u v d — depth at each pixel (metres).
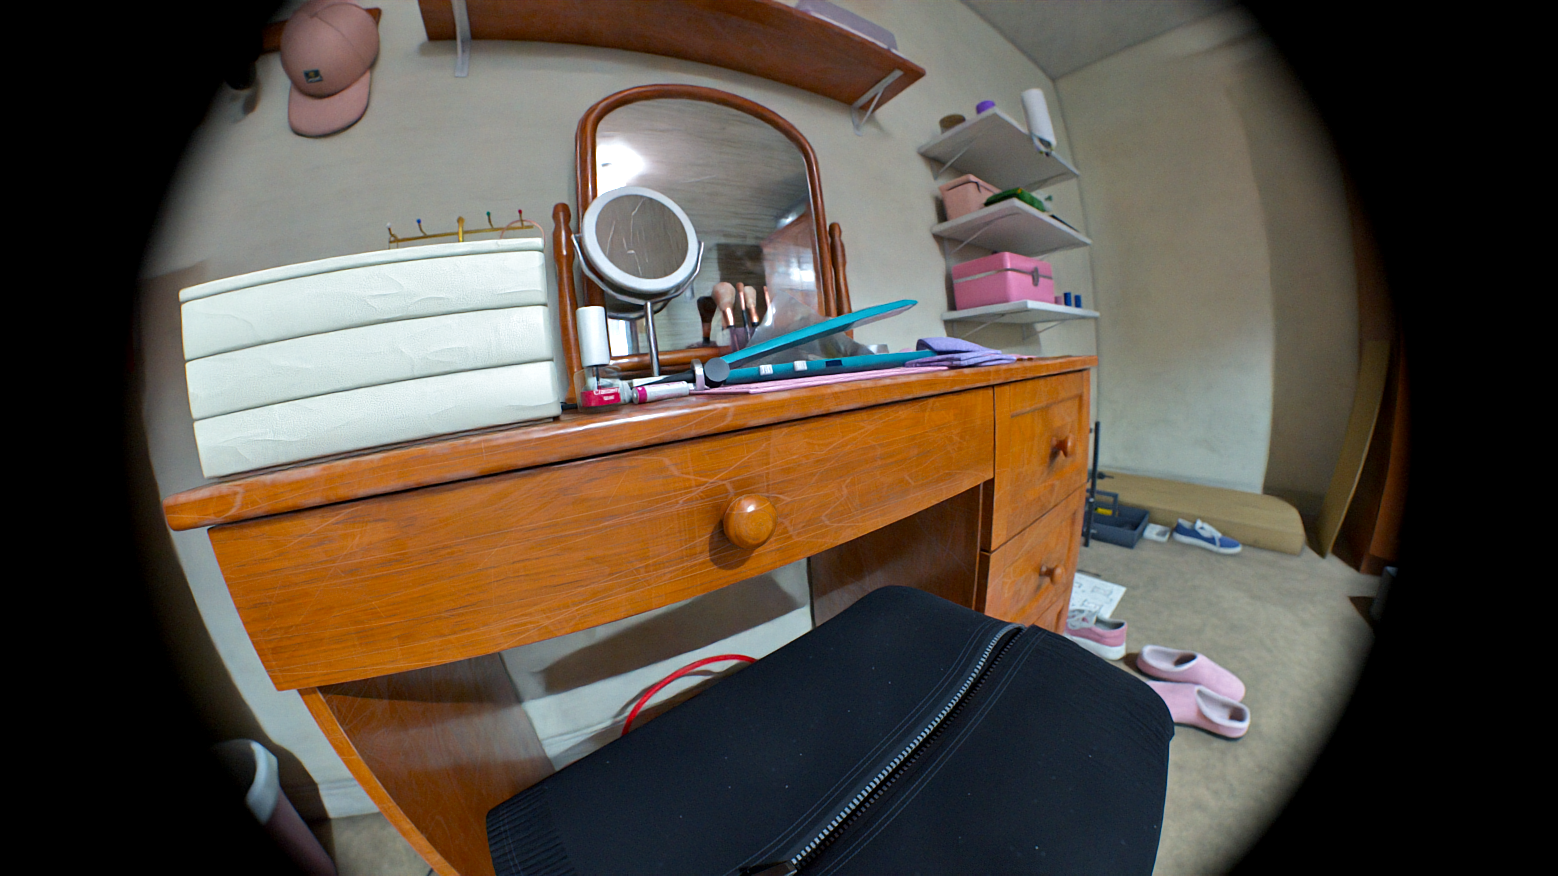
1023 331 1.294
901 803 0.190
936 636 0.319
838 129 0.829
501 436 0.189
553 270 0.582
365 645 0.158
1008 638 0.298
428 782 0.223
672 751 0.248
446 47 0.422
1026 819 0.148
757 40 0.596
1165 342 1.435
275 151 0.316
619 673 0.688
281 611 0.132
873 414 0.326
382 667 0.162
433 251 0.178
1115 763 0.159
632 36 0.540
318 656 0.142
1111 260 1.585
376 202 0.425
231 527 0.117
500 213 0.527
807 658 0.328
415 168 0.446
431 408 0.187
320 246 0.390
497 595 0.198
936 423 0.369
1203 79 0.897
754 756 0.249
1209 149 1.008
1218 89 0.863
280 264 0.359
